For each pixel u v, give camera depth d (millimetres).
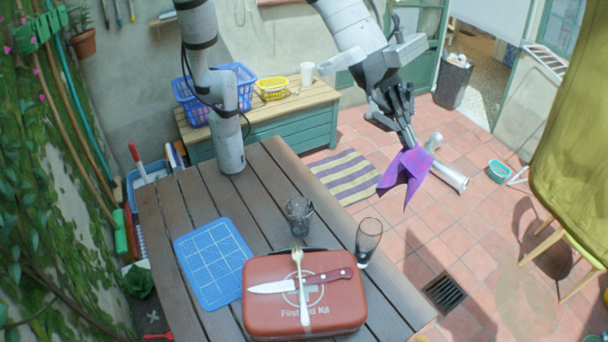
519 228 1636
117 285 965
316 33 1983
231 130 831
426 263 1494
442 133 2386
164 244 731
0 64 417
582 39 205
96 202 1091
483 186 1926
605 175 205
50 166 687
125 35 1312
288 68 2063
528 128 2039
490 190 1896
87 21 1054
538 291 1285
